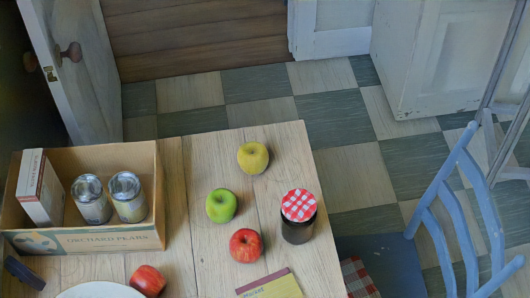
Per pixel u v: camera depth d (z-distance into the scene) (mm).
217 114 2488
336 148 2364
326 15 2498
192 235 1289
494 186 2223
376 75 2613
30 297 1186
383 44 2459
